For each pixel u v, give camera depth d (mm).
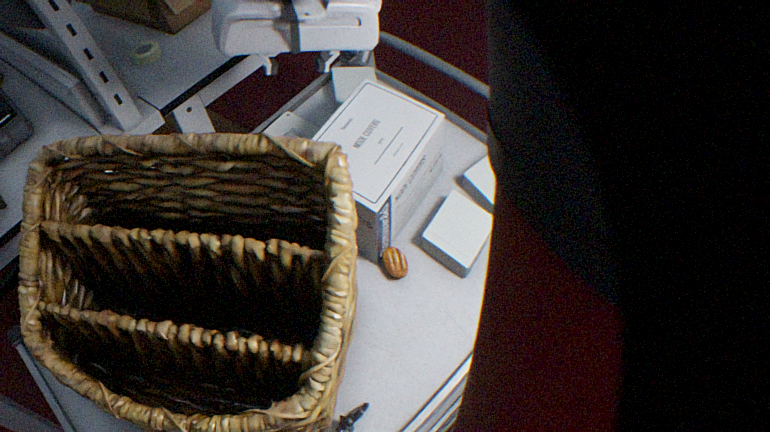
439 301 488
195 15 841
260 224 510
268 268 452
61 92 844
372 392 501
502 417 121
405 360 491
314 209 448
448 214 488
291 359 423
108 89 736
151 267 549
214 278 531
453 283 483
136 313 694
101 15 1024
